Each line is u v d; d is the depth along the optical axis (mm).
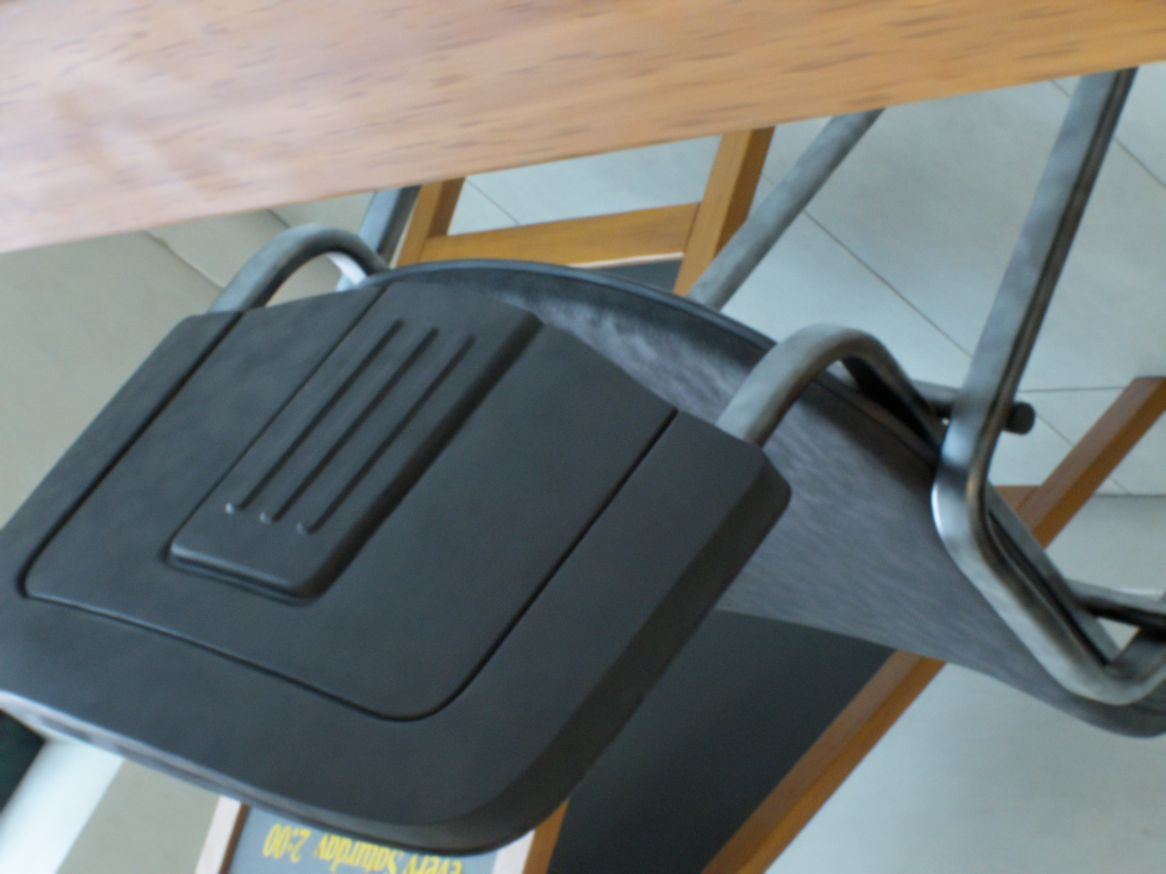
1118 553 2964
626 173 2966
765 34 375
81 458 1974
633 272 2636
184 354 1995
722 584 1702
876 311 2945
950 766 2989
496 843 1639
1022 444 3036
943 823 2945
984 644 1963
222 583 1785
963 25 350
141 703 1737
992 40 349
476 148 450
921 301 2874
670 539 1694
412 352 1846
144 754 1745
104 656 1781
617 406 1764
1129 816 2754
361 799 1643
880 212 2760
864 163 2695
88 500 1929
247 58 465
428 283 2019
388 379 1838
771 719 2708
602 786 2802
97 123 522
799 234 2886
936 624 1995
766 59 381
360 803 1641
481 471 1766
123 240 3480
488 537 1732
